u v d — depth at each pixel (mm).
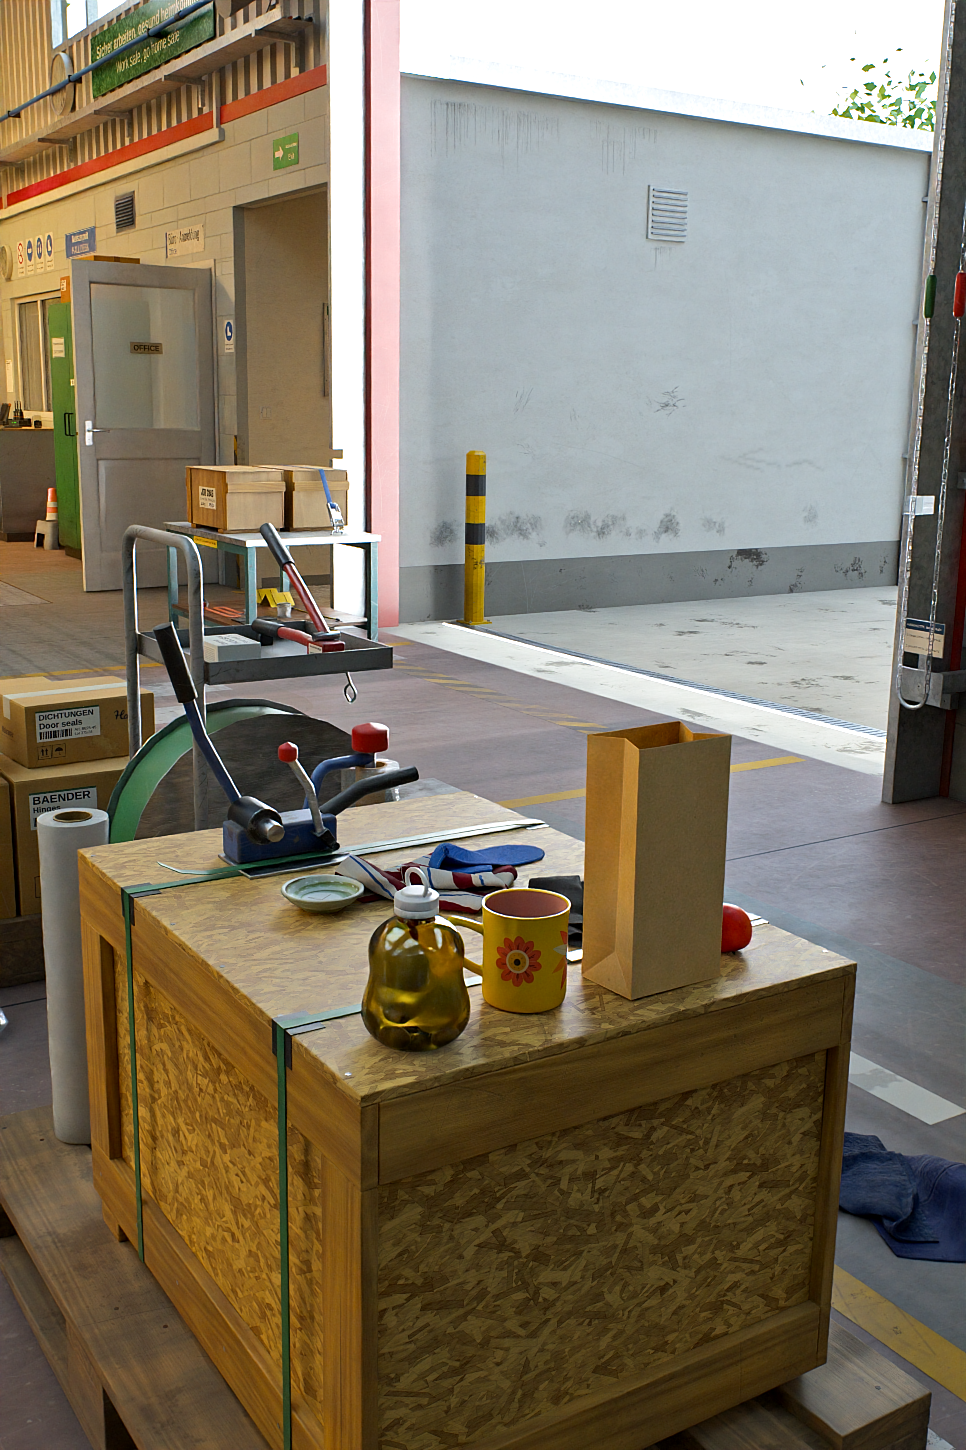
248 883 1772
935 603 4316
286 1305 1430
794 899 3739
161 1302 1802
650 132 8501
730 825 4387
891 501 10173
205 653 2552
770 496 9557
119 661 6915
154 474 9425
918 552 4490
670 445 9029
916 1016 3033
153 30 9566
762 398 9356
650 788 1407
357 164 7527
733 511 9410
